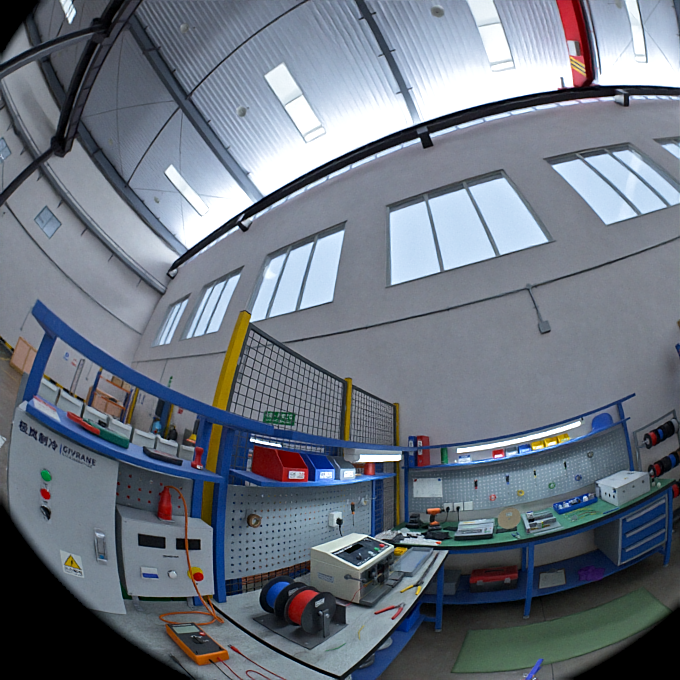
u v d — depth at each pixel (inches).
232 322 206.75
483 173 183.41
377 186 240.43
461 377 101.15
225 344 191.30
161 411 188.24
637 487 27.11
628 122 145.80
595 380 72.02
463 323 116.75
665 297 68.85
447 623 20.85
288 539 27.19
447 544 42.17
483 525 47.28
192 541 12.20
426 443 84.73
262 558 20.53
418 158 245.07
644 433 47.32
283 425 120.40
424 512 68.43
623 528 20.76
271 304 199.18
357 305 153.59
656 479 26.54
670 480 20.14
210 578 9.98
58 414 6.71
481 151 206.26
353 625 10.89
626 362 67.87
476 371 99.82
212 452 27.65
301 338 154.81
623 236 97.78
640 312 74.25
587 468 52.56
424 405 100.21
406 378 111.84
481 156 200.71
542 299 104.61
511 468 67.25
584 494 46.11
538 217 136.07
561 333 91.04
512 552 45.14
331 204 259.36
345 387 71.52
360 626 10.75
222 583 11.75
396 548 42.40
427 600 31.48
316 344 147.99
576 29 128.14
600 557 22.82
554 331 93.22
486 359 101.04
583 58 152.84
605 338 78.76
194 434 114.20
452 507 65.66
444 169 210.24
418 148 262.34
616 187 118.39
